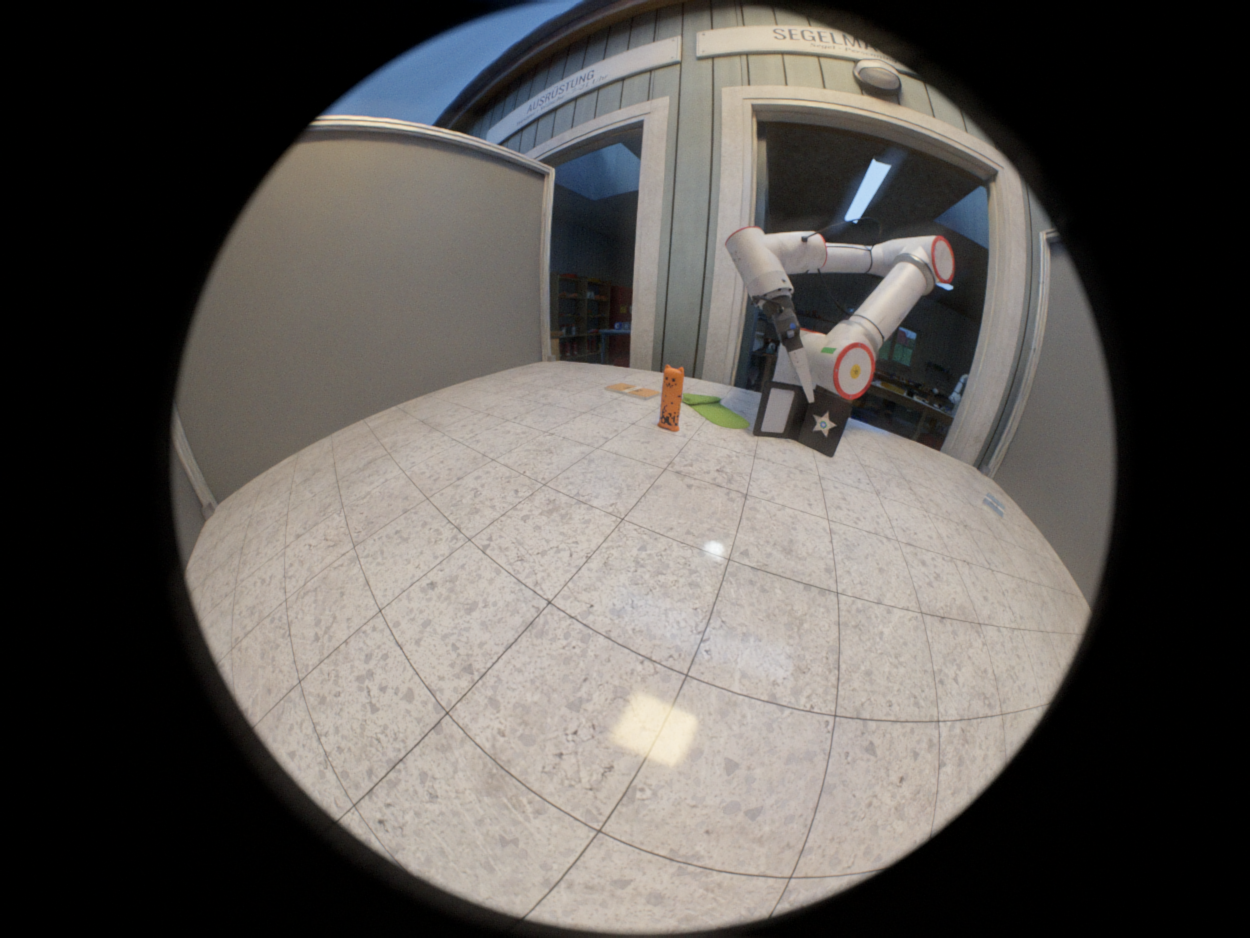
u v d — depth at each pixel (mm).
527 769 65
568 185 2167
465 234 504
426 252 433
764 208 661
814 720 86
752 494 288
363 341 387
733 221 661
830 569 189
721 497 281
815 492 295
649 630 150
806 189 1575
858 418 2687
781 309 324
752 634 145
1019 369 275
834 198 1525
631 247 5165
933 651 95
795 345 345
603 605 164
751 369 2463
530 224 679
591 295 4475
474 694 95
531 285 821
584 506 256
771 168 1410
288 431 251
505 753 70
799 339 339
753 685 114
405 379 539
